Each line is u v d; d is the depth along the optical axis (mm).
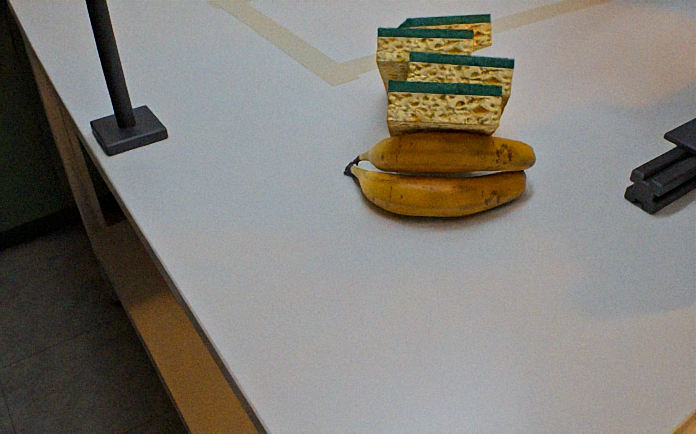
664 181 487
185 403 958
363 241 477
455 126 465
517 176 506
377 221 497
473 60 495
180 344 1050
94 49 775
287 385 373
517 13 862
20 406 1211
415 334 403
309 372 380
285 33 808
